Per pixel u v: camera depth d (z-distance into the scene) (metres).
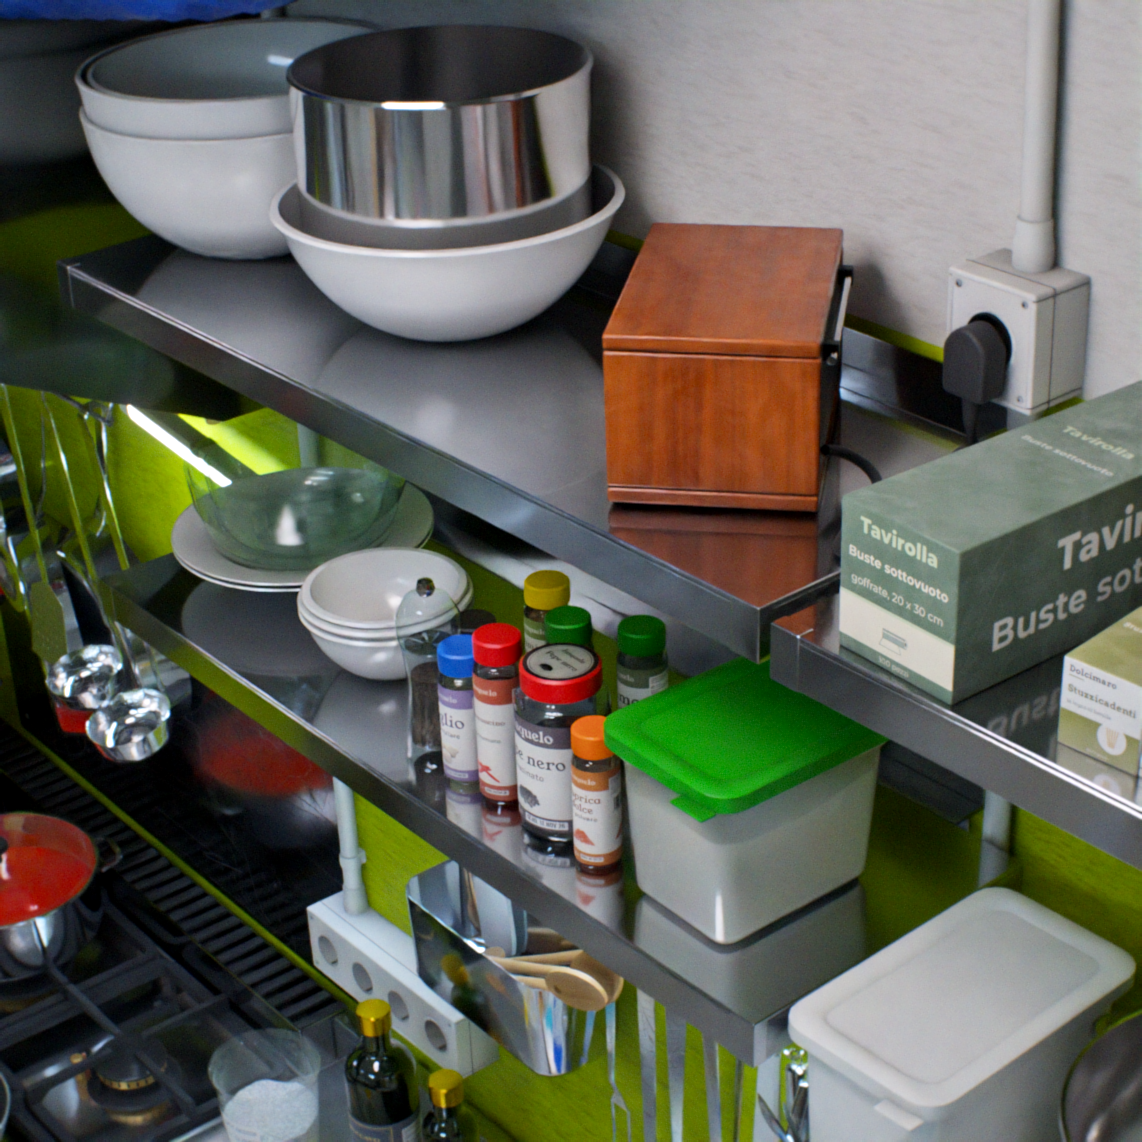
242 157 1.697
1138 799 1.084
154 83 1.880
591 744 1.515
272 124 1.691
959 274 1.390
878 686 1.203
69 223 1.968
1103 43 1.305
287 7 1.994
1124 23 1.287
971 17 1.379
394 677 1.785
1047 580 1.182
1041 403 1.388
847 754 1.444
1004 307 1.370
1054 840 1.571
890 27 1.437
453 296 1.557
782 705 1.491
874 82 1.465
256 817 2.616
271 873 2.637
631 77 1.657
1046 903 1.599
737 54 1.559
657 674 1.647
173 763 2.758
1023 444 1.240
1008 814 1.580
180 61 1.894
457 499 1.472
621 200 1.614
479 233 1.544
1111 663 1.101
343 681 1.810
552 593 1.701
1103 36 1.303
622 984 1.955
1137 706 1.086
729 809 1.396
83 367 2.031
